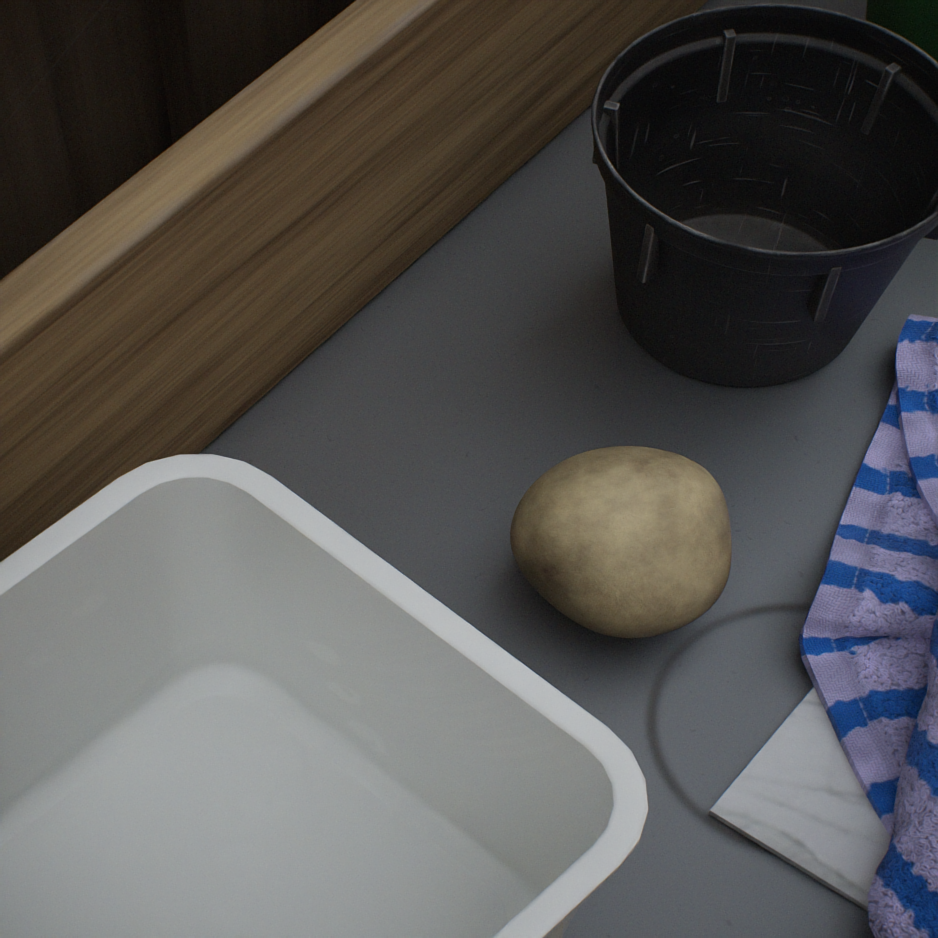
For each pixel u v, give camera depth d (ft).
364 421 1.989
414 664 1.565
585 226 2.136
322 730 1.785
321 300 1.967
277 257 1.835
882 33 1.909
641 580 1.741
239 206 1.719
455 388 2.015
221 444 1.969
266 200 1.751
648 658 1.853
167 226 1.642
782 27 1.941
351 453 1.968
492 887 1.715
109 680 1.718
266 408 1.994
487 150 2.071
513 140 2.109
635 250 1.883
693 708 1.826
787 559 1.917
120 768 1.766
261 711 1.801
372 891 1.711
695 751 1.803
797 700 1.834
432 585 1.889
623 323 2.067
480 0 1.850
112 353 1.696
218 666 1.811
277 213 1.783
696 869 1.741
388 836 1.739
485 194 2.137
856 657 1.831
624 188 1.789
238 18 2.199
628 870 1.739
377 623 1.561
